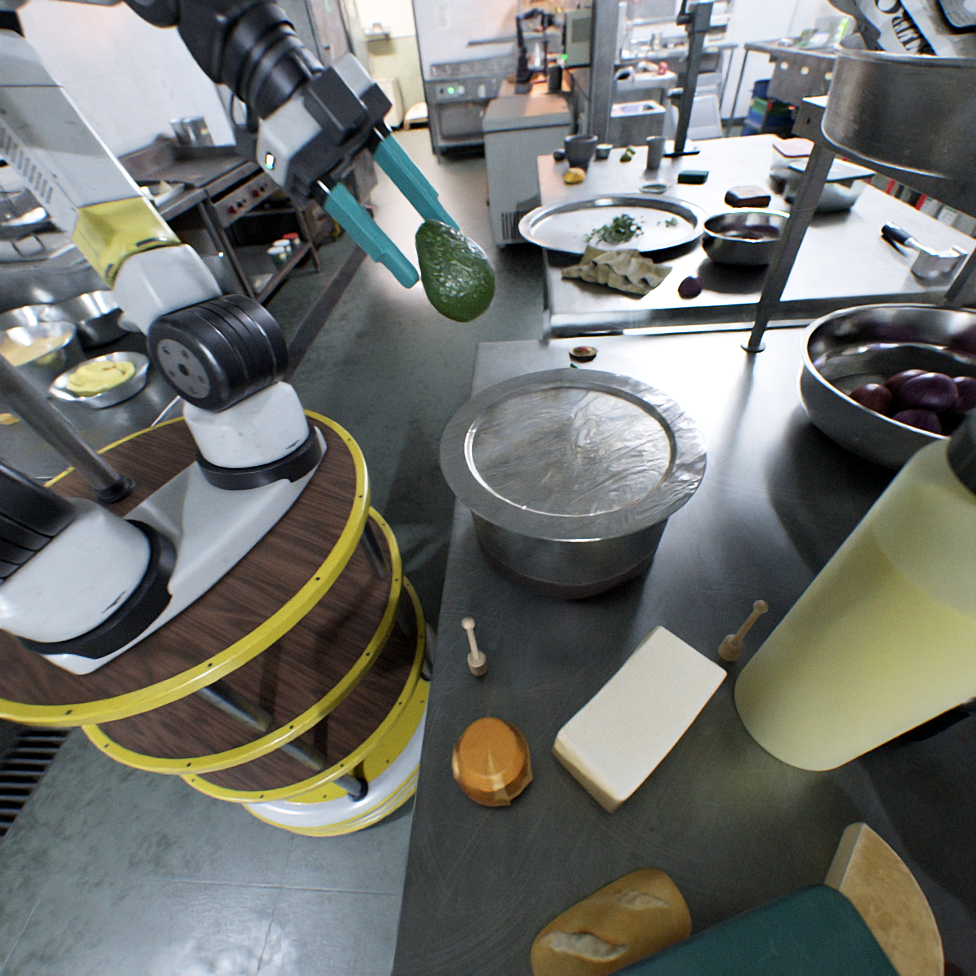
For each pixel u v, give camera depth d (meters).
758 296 0.989
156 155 2.908
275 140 0.349
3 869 1.157
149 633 0.538
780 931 0.274
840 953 0.265
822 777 0.424
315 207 3.868
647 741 0.384
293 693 0.711
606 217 1.421
